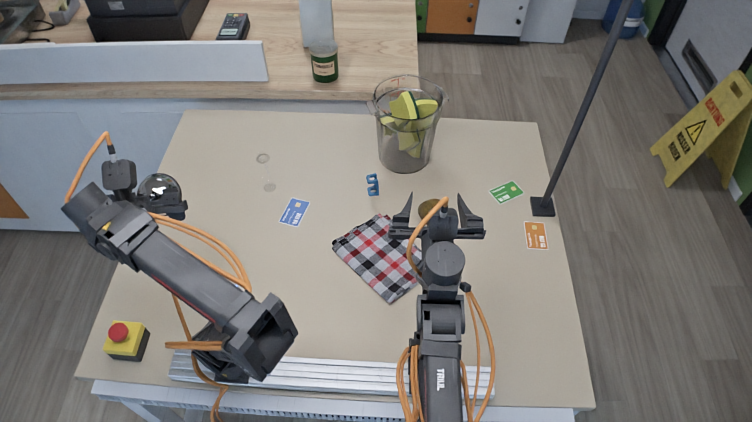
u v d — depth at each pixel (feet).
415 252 3.876
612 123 9.221
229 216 4.105
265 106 5.238
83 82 5.028
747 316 6.702
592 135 8.996
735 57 8.525
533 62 10.385
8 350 6.224
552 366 3.337
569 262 7.264
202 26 5.685
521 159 4.563
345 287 3.706
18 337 6.348
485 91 9.727
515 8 9.878
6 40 5.206
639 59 10.596
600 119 9.284
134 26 5.279
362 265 3.785
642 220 7.774
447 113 9.291
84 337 6.392
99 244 2.141
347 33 5.593
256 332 2.139
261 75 4.961
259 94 4.986
